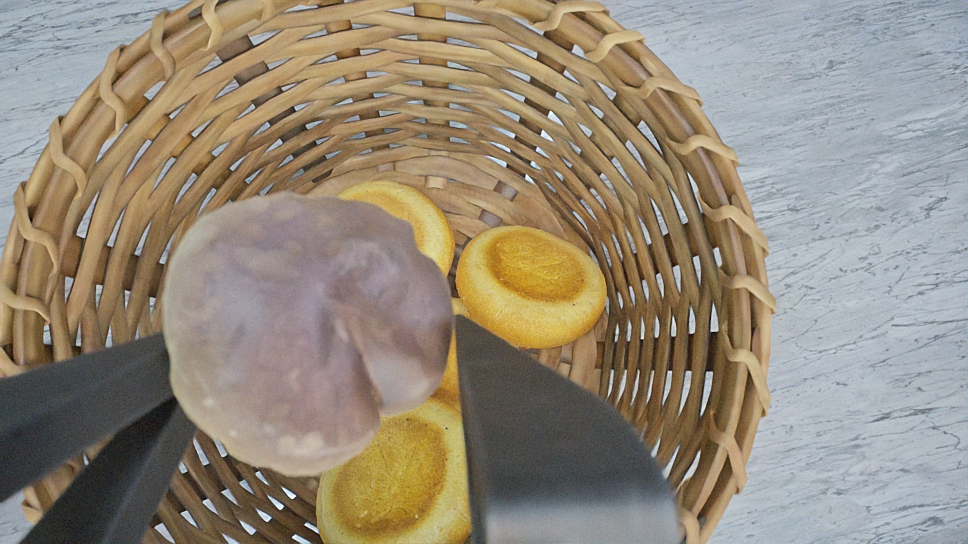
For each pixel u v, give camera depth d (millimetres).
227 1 233
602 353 372
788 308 388
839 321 388
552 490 70
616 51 234
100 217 251
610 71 249
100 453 119
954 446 379
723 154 229
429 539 264
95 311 259
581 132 298
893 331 388
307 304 122
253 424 117
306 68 289
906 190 401
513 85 297
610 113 268
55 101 394
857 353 386
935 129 407
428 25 269
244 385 116
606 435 81
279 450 120
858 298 390
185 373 117
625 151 278
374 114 341
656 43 410
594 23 240
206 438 313
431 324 138
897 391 383
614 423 84
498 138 350
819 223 396
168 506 255
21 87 395
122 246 266
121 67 231
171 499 263
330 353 126
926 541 371
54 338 232
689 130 231
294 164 350
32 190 222
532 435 82
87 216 385
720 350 238
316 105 317
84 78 396
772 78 409
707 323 252
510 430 84
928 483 376
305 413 121
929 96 410
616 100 263
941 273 394
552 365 373
